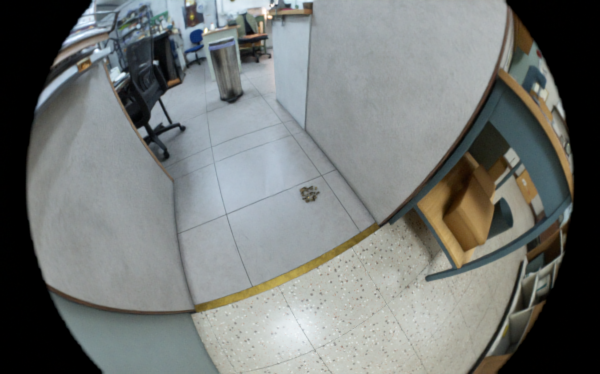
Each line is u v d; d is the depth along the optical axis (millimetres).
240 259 731
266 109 1451
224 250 750
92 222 207
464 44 168
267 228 830
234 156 1107
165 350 233
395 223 850
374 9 327
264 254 753
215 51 1104
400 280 665
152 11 1276
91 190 231
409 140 500
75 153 159
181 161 1080
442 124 357
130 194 460
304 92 1026
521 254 500
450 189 662
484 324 321
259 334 528
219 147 1159
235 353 452
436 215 580
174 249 672
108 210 300
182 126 1262
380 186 736
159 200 705
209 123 1344
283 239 801
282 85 1299
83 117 182
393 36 346
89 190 221
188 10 1862
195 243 755
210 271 681
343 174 1010
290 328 554
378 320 558
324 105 901
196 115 1441
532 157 113
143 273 365
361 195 910
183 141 1212
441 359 307
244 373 387
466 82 227
